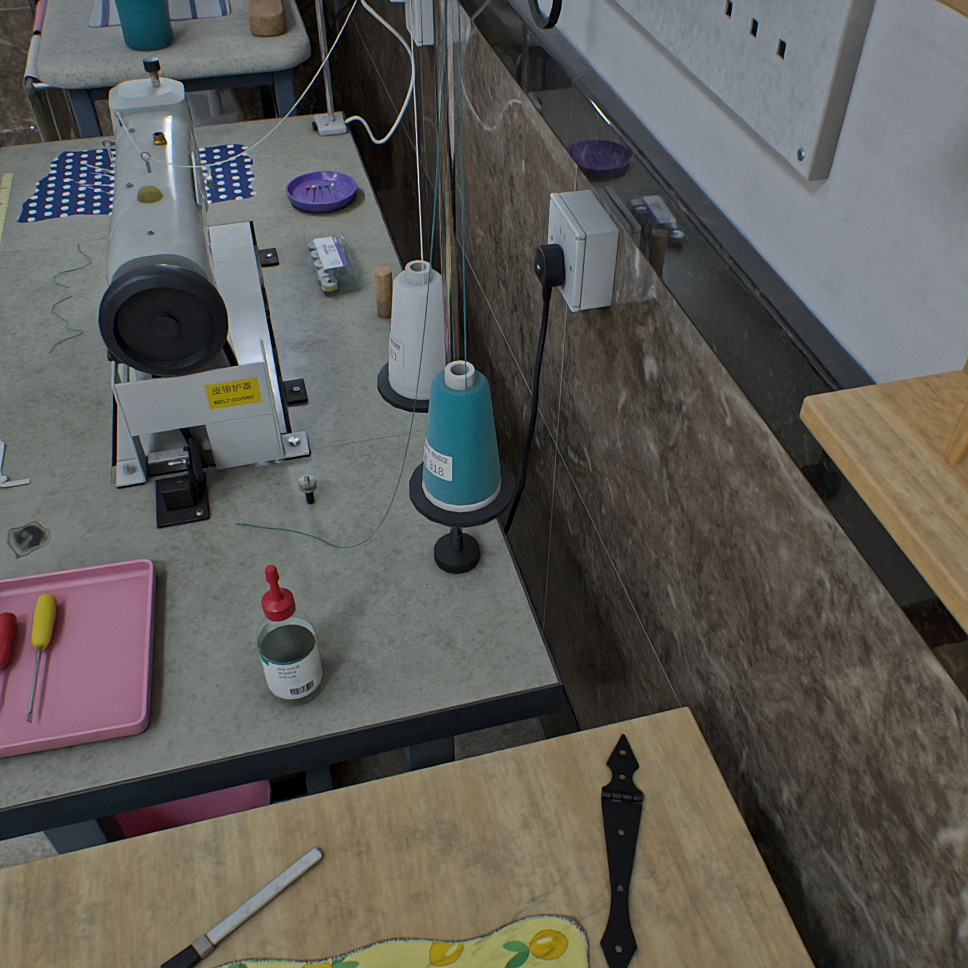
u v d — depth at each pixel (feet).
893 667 1.955
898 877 2.078
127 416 3.059
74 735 2.506
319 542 3.072
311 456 3.364
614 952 2.104
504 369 4.842
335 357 3.778
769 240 2.259
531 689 2.680
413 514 3.164
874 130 1.818
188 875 2.232
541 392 4.230
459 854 2.271
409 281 2.558
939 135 1.652
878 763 2.075
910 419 1.535
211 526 3.121
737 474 2.492
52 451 3.377
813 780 2.382
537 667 2.732
